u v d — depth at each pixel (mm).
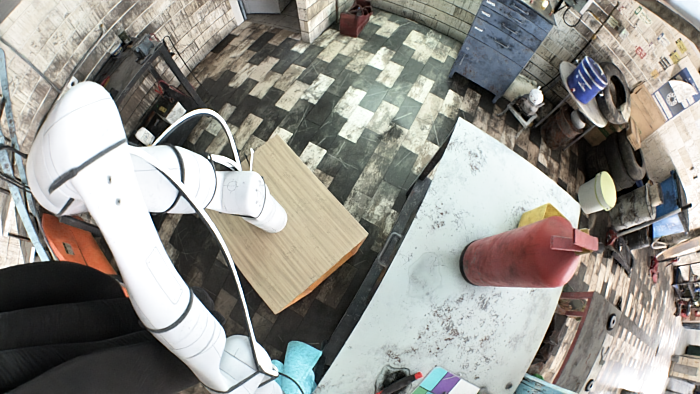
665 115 796
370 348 688
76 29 574
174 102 1621
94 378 92
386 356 681
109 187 125
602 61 1183
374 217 1731
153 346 203
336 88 2000
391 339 696
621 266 1611
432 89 2028
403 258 762
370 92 1995
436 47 2185
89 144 103
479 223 794
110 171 127
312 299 1582
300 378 605
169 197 263
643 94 945
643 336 1264
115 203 131
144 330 254
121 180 140
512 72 1584
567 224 384
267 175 845
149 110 1826
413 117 1942
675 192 898
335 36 2181
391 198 1767
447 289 738
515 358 663
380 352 684
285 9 2326
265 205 583
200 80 2039
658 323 1257
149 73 1589
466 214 801
